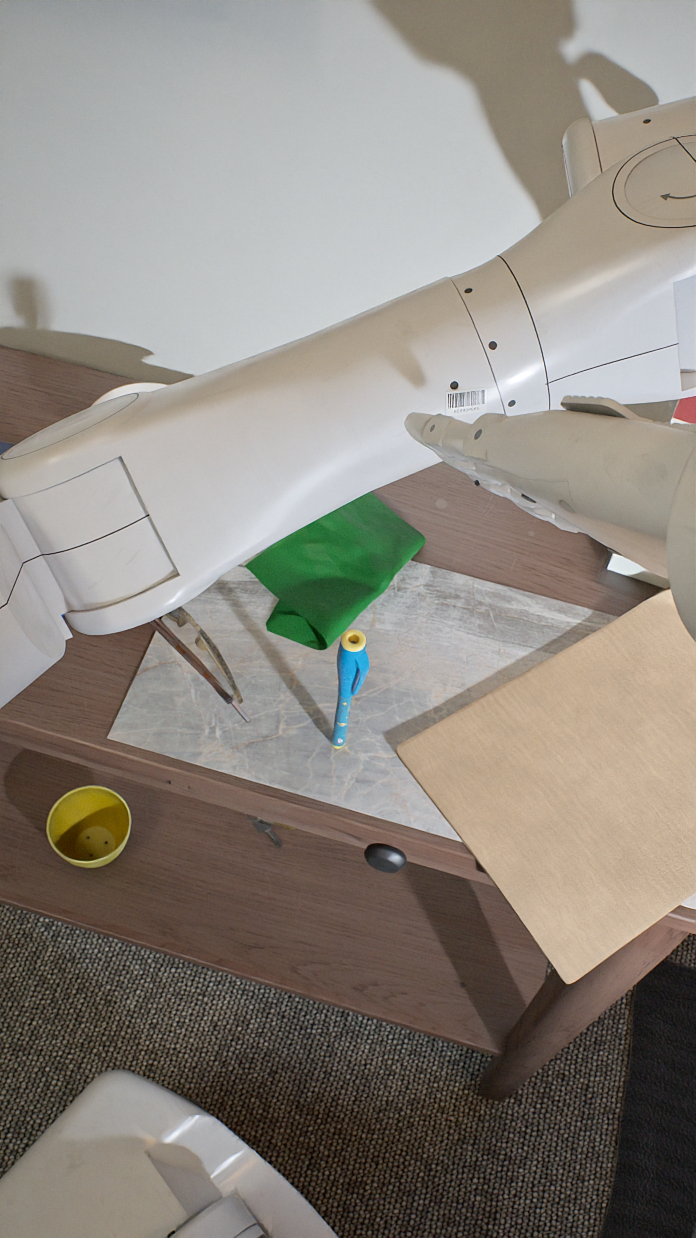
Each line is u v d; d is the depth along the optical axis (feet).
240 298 3.211
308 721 2.803
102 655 2.865
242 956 4.426
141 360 3.525
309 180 2.836
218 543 1.679
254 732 2.773
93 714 2.768
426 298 1.669
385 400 1.640
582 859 2.637
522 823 2.677
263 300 3.194
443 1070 4.870
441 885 4.660
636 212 1.595
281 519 1.693
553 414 1.104
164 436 1.616
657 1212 4.594
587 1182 4.659
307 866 4.660
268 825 4.732
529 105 2.521
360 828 2.672
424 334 1.637
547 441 1.078
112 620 1.695
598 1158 4.715
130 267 3.229
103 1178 3.419
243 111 2.729
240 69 2.641
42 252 3.274
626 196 1.621
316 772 2.725
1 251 3.314
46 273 3.336
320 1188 4.567
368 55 2.529
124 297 3.329
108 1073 3.618
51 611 1.736
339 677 2.481
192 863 4.626
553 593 3.094
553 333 1.625
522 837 2.657
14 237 3.256
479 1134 4.733
